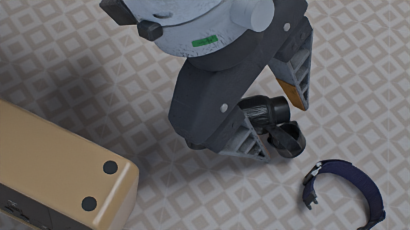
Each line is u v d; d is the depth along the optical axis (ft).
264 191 1.557
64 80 1.627
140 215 1.485
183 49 1.154
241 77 1.310
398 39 1.841
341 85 1.737
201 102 1.266
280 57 1.416
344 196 1.580
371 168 1.627
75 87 1.622
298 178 1.586
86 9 1.741
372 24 1.854
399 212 1.579
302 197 1.558
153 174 1.538
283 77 1.509
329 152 1.633
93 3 1.754
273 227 1.516
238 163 1.583
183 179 1.543
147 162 1.551
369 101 1.724
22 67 1.629
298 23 1.418
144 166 1.545
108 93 1.627
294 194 1.564
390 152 1.658
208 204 1.521
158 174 1.540
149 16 1.098
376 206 1.533
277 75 1.524
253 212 1.527
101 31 1.714
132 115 1.606
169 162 1.559
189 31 1.107
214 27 1.109
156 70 1.679
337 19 1.845
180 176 1.545
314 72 1.745
